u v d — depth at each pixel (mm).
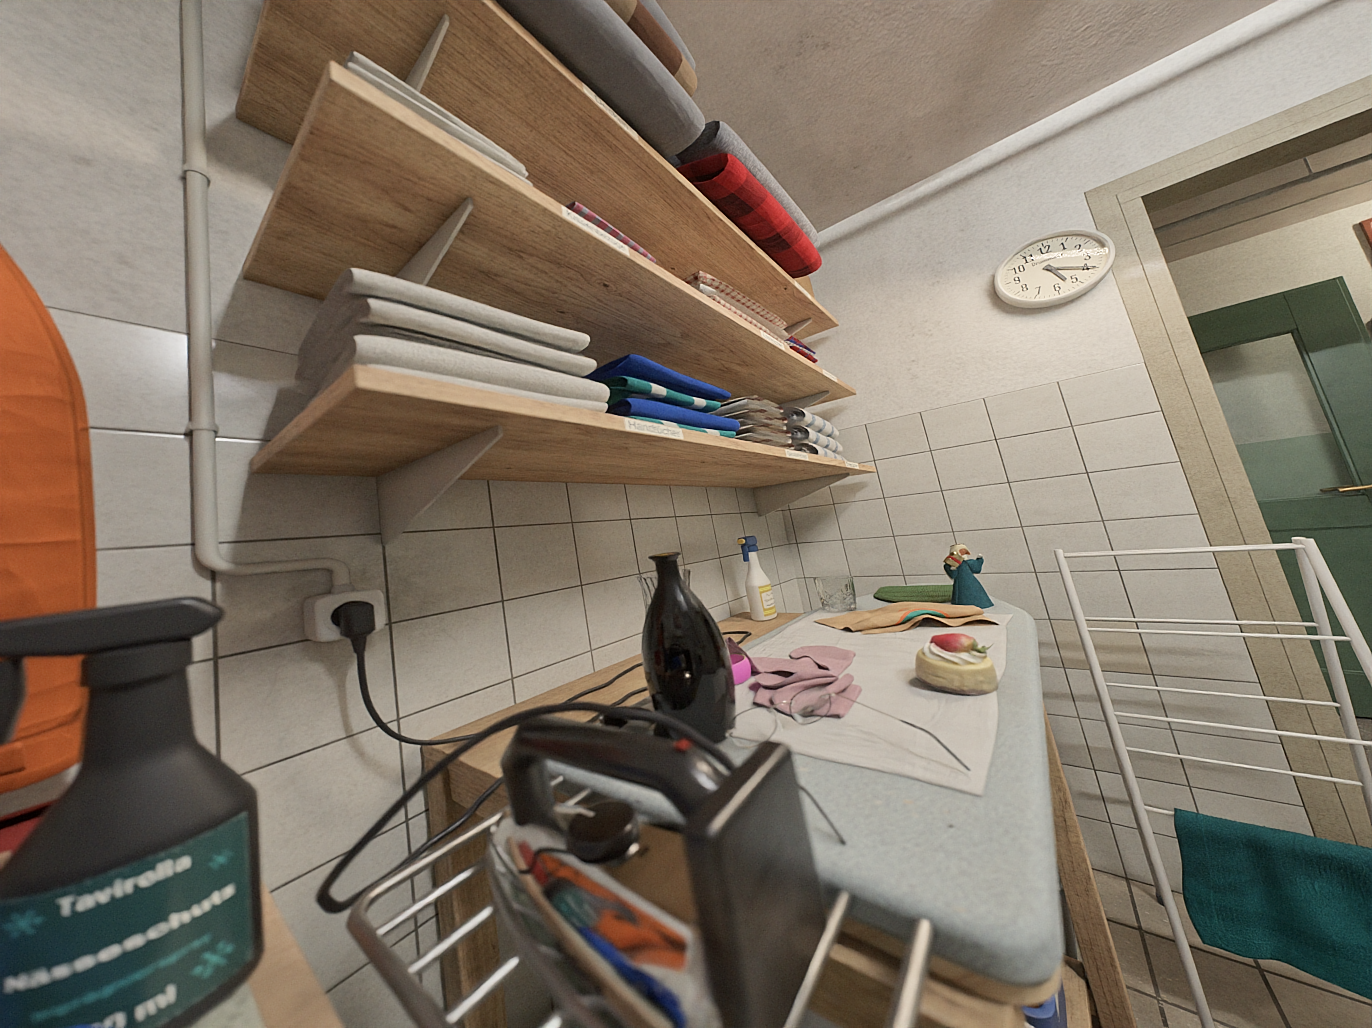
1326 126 833
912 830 281
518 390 433
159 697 227
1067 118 1057
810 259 1012
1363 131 856
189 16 523
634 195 742
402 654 556
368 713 516
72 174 436
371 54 497
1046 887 235
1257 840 648
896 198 1284
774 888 186
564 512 801
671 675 414
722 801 183
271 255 486
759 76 908
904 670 561
